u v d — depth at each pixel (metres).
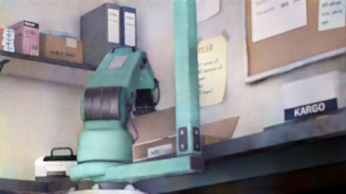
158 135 2.146
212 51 2.743
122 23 3.021
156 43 3.003
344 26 2.282
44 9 3.090
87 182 1.695
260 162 1.701
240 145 1.704
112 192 1.646
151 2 3.058
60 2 3.131
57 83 3.058
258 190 2.249
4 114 2.924
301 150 1.614
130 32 3.028
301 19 2.413
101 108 1.724
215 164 1.813
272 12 2.514
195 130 1.554
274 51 2.491
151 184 1.991
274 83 2.494
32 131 2.968
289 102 2.139
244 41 2.597
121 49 2.055
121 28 3.022
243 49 2.597
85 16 3.113
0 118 2.913
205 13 2.794
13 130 2.930
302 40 2.404
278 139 1.619
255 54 2.557
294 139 1.585
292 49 2.432
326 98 2.050
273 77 2.501
